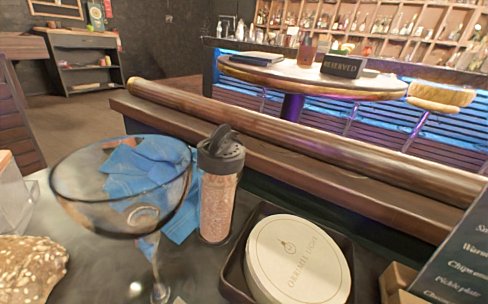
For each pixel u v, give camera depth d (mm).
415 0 3250
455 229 144
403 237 250
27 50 2295
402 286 175
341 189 246
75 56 3192
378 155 256
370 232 269
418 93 1652
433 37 3360
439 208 230
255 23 4628
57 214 233
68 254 195
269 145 321
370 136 2263
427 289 163
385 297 184
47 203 244
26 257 162
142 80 447
